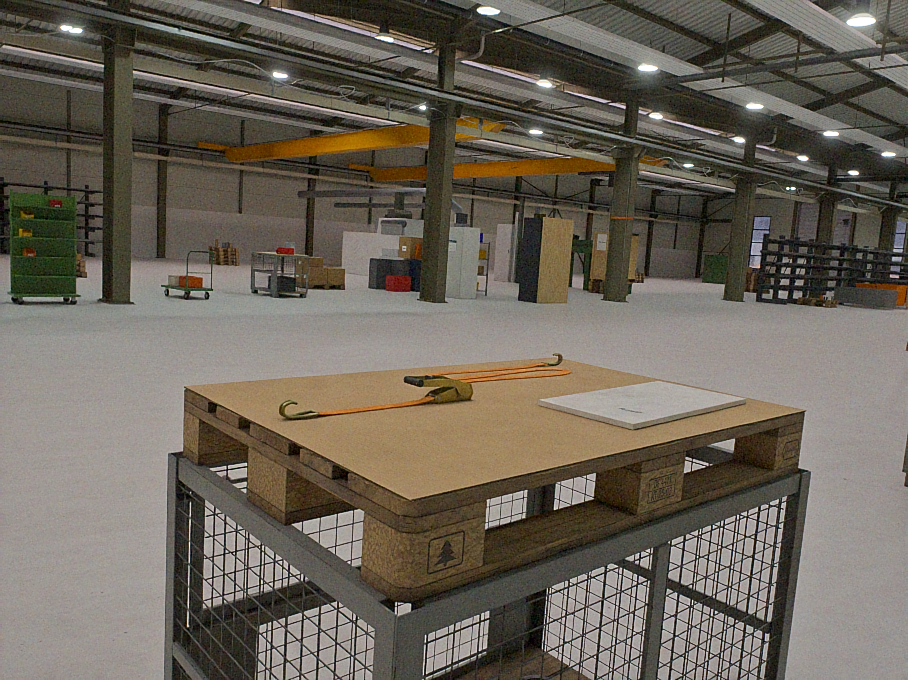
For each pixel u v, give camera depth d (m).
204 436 1.495
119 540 3.363
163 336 9.636
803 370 10.388
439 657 2.583
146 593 2.896
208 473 1.454
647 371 9.365
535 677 2.241
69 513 3.634
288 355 8.782
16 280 12.198
